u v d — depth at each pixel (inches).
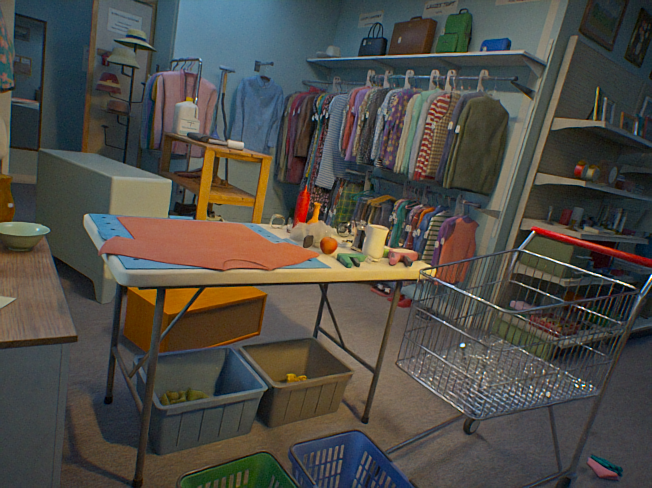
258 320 101.31
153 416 61.43
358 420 78.29
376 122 142.97
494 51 116.80
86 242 103.59
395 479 54.17
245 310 96.86
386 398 87.16
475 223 124.55
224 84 164.36
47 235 114.59
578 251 120.71
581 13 118.62
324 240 65.95
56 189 110.01
